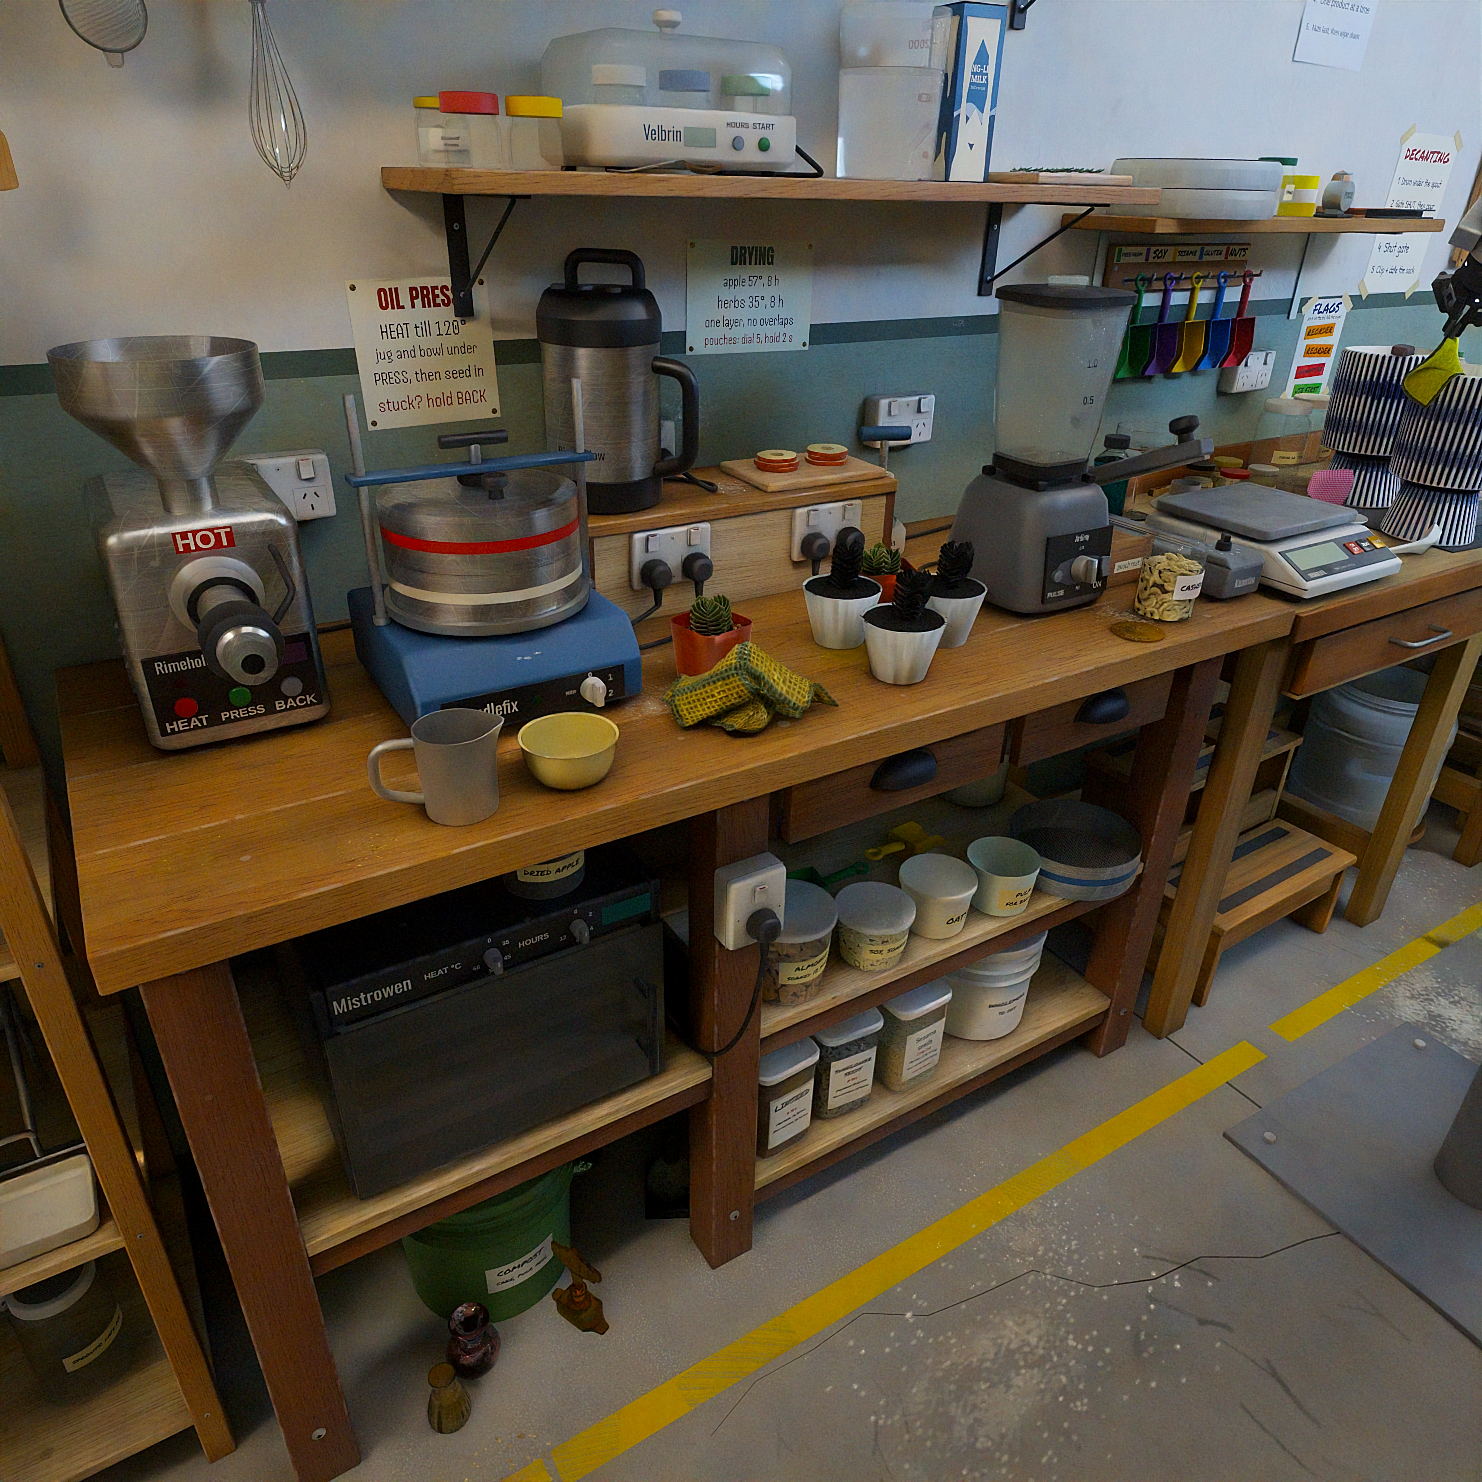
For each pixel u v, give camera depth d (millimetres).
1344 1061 1910
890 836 1714
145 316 1131
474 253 1280
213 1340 1422
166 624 976
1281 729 2227
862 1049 1592
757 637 1350
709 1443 1320
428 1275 1412
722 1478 1285
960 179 1423
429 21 1158
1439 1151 1702
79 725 1096
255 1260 1072
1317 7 1844
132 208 1088
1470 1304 1497
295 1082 1302
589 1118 1263
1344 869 2175
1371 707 2329
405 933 1091
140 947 796
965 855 1724
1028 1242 1581
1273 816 2292
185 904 835
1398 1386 1404
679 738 1101
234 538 976
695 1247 1561
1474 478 1757
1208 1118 1801
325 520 1315
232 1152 1003
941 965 1534
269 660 851
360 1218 1135
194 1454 1296
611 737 1031
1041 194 1387
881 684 1232
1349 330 2284
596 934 1171
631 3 1259
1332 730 2384
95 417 873
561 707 1110
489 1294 1415
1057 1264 1550
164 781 1001
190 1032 928
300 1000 1136
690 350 1479
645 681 1224
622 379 1256
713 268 1449
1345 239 2151
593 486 1307
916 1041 1605
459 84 1198
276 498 1031
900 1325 1462
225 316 1170
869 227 1554
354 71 1140
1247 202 1587
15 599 1174
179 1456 1294
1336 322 2246
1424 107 2112
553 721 1042
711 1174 1437
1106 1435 1340
